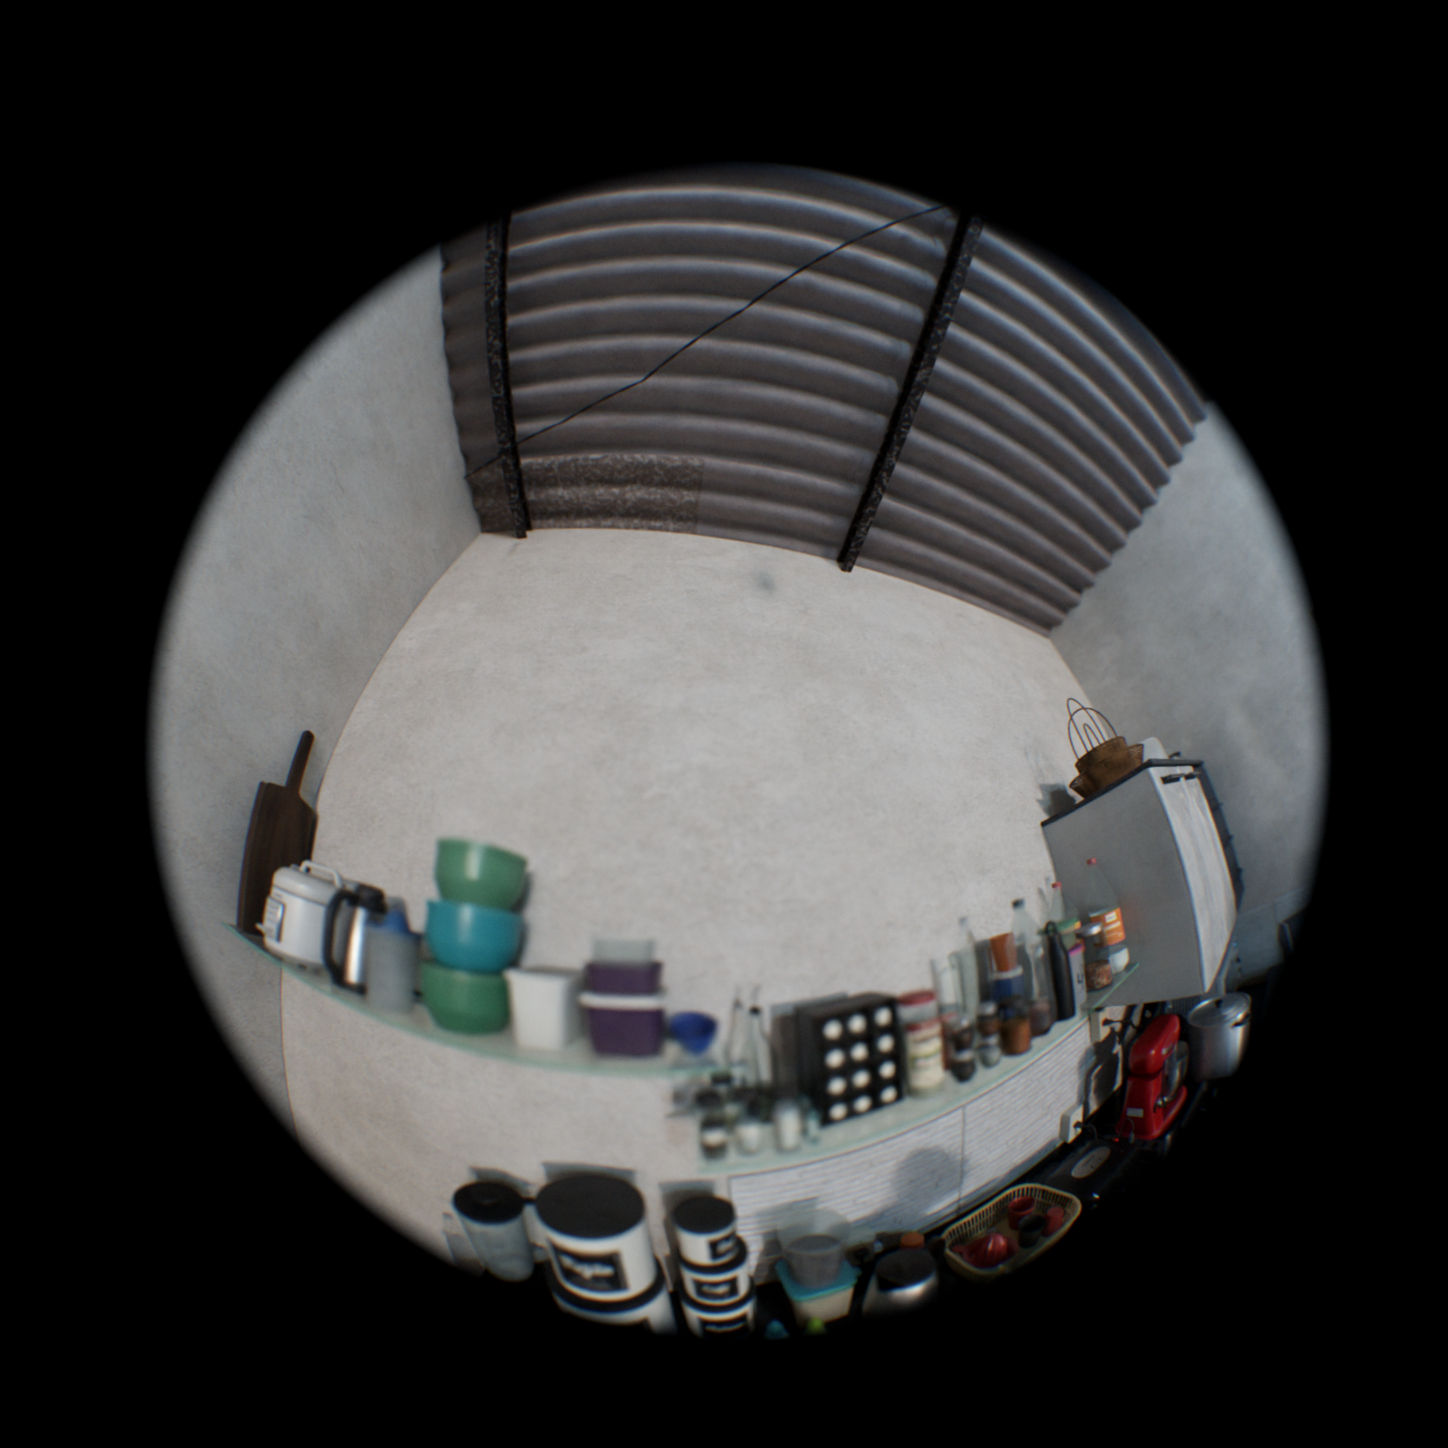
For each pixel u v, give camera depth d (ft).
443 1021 1.051
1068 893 2.586
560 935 2.011
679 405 3.260
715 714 3.158
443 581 3.737
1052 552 4.139
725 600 4.090
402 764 2.350
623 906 2.203
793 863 2.557
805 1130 1.076
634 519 4.766
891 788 3.042
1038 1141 1.175
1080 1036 1.776
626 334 2.260
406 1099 0.981
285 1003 0.850
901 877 2.606
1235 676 1.726
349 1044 1.011
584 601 3.750
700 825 2.605
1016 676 4.557
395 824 2.079
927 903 2.510
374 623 2.635
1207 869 1.317
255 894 0.859
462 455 3.249
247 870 0.841
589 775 2.662
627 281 1.553
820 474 4.074
